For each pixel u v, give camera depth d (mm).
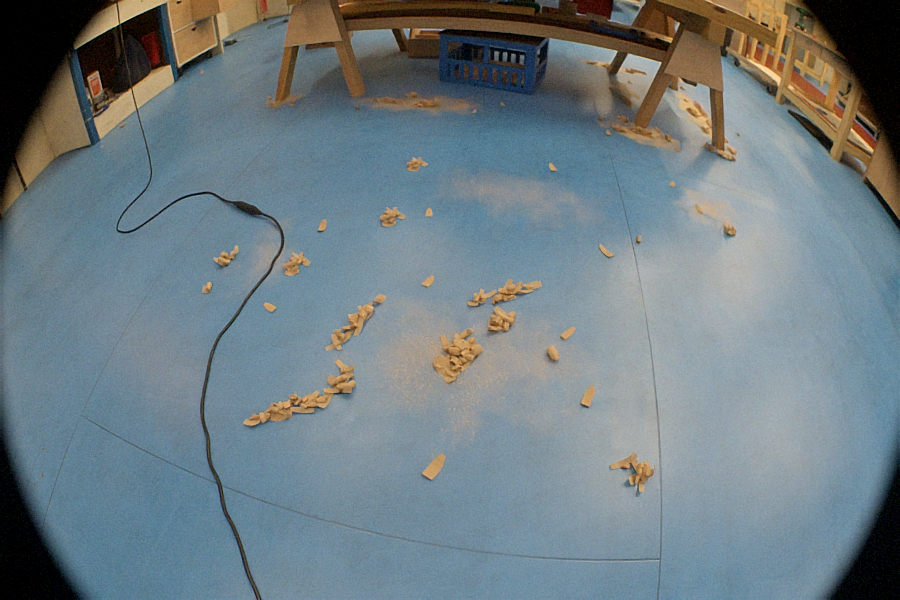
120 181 1344
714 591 496
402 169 1237
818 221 1232
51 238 1127
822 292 958
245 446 676
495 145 1345
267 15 3866
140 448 645
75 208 1254
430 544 587
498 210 1105
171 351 800
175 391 736
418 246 1009
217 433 687
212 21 2462
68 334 815
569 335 844
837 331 856
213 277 946
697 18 1137
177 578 496
